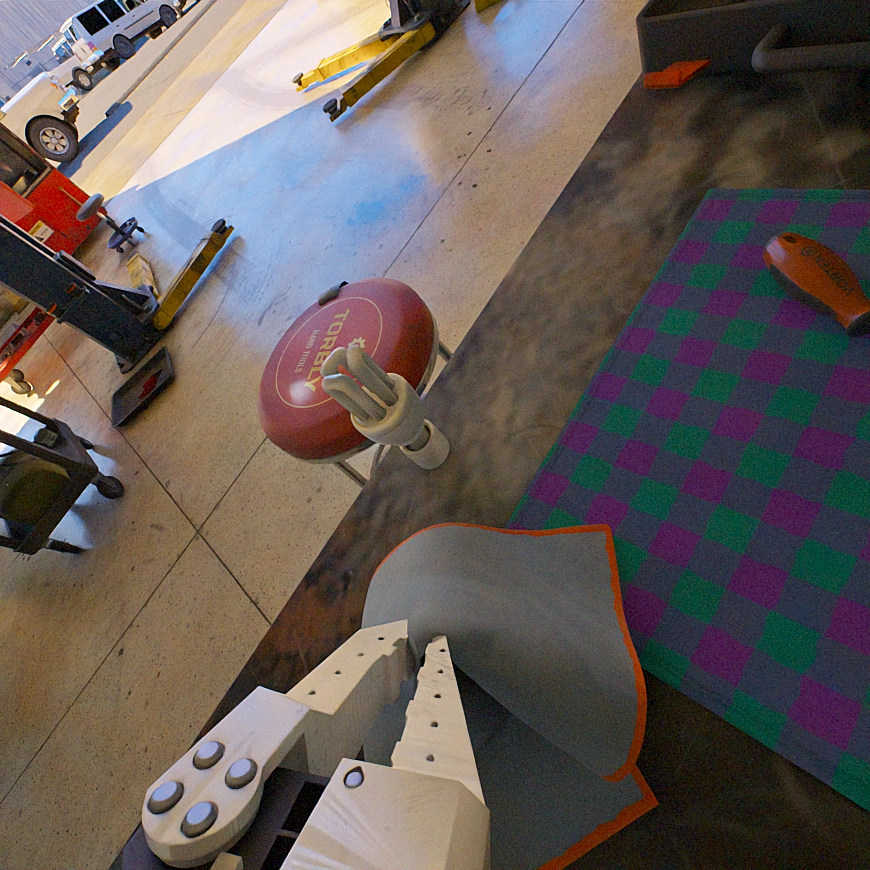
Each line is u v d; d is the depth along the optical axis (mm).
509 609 188
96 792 1494
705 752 201
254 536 1701
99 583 2033
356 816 91
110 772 1505
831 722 186
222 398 2269
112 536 2161
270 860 90
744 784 191
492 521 299
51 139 9283
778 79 358
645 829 198
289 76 4497
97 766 1544
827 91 331
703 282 305
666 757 206
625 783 207
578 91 2042
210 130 5017
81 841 1432
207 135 4975
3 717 1913
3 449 3427
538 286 377
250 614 1535
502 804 225
